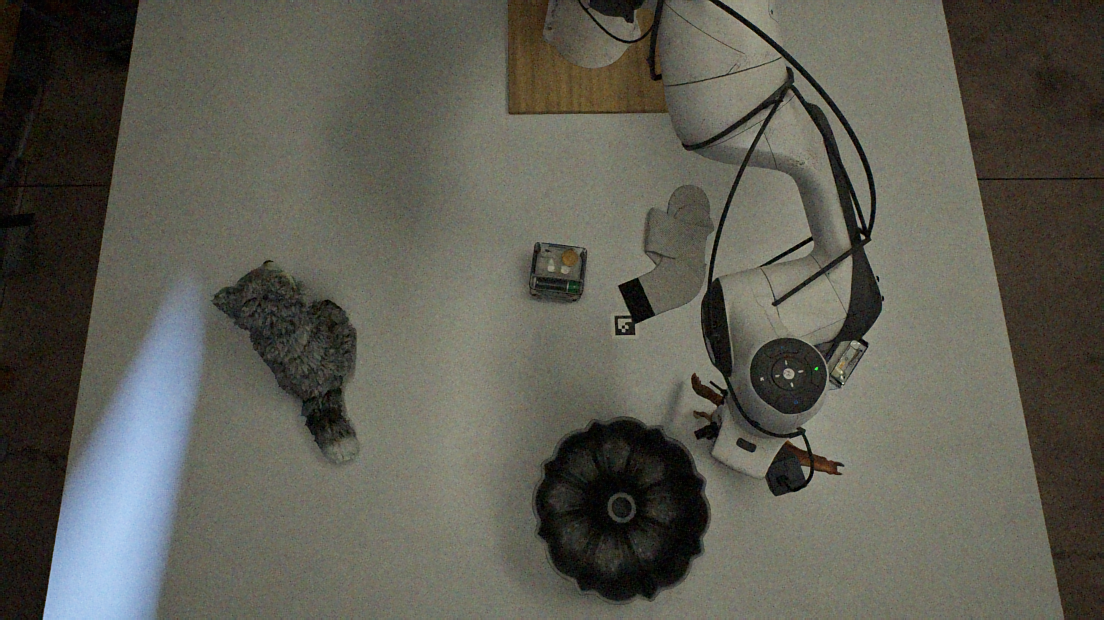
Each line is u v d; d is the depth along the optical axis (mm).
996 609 933
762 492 970
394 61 1145
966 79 2117
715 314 637
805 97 1133
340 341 971
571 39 1091
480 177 1092
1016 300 1935
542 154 1103
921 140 1115
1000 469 981
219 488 967
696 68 526
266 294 844
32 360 1871
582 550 936
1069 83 2116
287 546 947
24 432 1821
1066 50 2146
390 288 1044
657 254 1058
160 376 1007
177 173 1090
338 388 980
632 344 1024
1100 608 1728
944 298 1046
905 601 935
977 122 2079
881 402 1004
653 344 1024
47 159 2025
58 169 2017
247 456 978
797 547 952
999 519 963
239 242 1061
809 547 952
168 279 1045
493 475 974
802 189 606
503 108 1124
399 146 1105
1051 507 1791
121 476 970
